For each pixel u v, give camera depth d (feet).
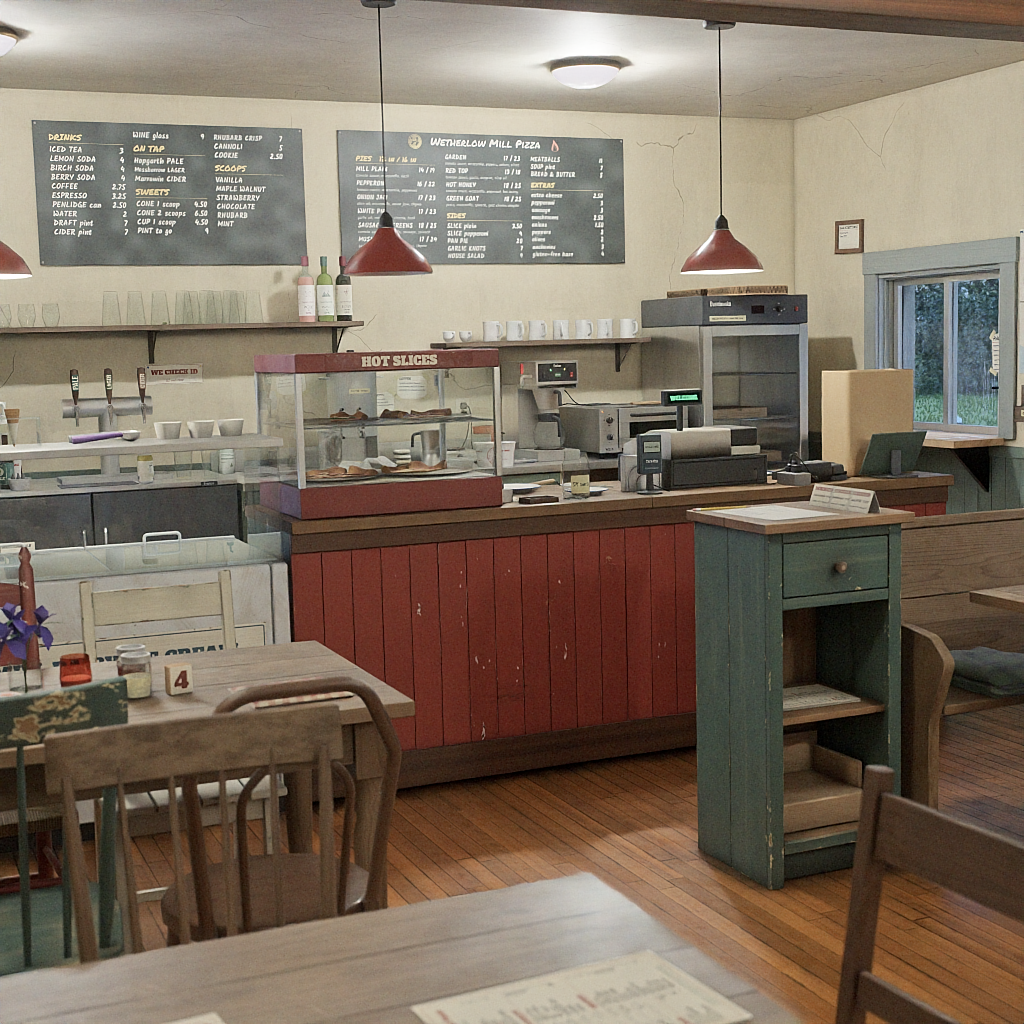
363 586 15.804
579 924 6.006
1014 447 21.714
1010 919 12.272
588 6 13.257
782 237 26.365
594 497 17.064
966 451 22.063
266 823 11.462
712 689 13.743
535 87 22.220
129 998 5.428
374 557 15.823
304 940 5.919
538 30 18.182
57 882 10.889
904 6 14.057
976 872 5.770
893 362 24.583
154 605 12.325
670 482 17.725
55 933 8.663
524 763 16.682
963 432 22.998
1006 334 21.649
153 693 10.296
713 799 13.860
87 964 5.741
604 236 24.964
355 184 23.215
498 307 24.377
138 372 21.201
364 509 15.759
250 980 5.555
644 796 15.845
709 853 13.995
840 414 18.751
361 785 9.993
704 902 12.818
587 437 23.650
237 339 22.752
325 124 22.987
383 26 17.723
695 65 20.779
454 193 23.863
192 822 8.344
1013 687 13.655
